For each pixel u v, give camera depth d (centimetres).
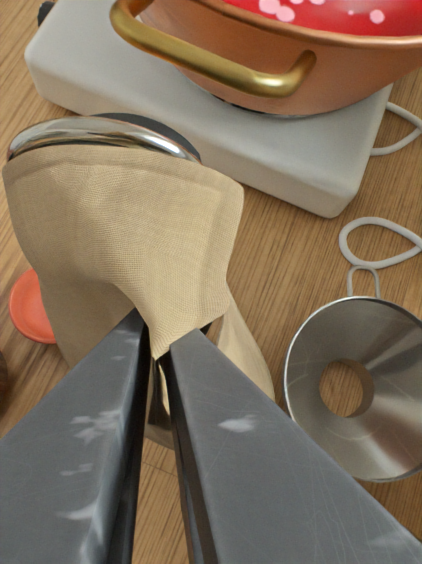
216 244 6.9
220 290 6.7
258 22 19.9
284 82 18.4
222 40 23.4
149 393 9.7
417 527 34.0
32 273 33.2
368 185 42.0
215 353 5.6
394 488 34.6
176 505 32.5
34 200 8.4
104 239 6.7
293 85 18.8
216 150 35.5
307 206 37.8
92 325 10.3
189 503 5.4
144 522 32.0
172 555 31.6
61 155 8.0
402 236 40.9
